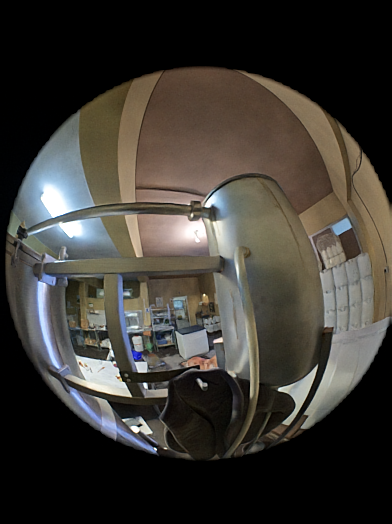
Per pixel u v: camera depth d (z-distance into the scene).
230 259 0.298
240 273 0.189
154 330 3.431
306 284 0.187
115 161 0.381
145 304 4.136
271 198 0.257
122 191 0.674
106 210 0.251
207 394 0.141
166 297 6.773
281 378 0.137
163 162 0.871
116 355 0.153
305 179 0.976
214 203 0.359
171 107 0.267
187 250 3.343
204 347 2.940
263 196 0.262
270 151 0.724
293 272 0.201
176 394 0.135
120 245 1.394
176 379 0.160
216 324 4.899
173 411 0.089
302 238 0.222
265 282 0.226
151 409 0.609
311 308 0.170
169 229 2.184
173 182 1.176
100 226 1.443
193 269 0.287
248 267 0.256
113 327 0.177
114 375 0.769
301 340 0.154
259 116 0.316
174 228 2.183
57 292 0.217
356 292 0.530
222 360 0.330
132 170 0.757
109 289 0.200
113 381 0.628
